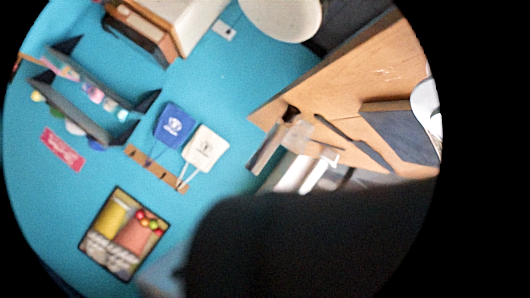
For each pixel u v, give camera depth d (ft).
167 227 5.004
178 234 5.067
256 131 5.081
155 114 5.022
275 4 2.023
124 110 4.339
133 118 5.011
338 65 1.002
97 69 4.976
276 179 4.545
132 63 4.995
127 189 5.027
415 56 0.610
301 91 1.560
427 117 0.496
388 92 0.903
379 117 1.023
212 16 4.694
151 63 5.006
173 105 4.861
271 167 5.099
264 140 1.964
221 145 4.880
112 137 4.870
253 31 5.052
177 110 4.831
